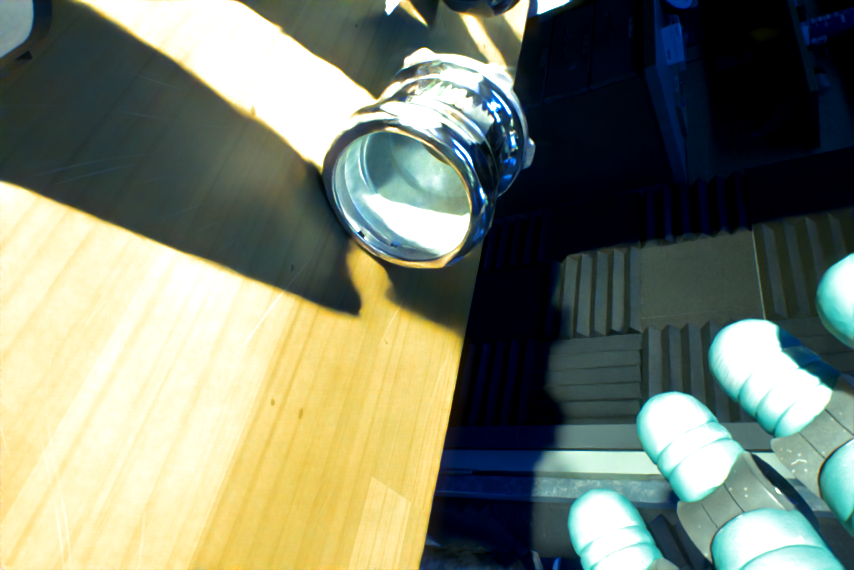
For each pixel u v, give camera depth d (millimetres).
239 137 162
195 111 150
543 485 1382
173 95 145
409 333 224
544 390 1646
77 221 121
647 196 1865
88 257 122
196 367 141
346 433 185
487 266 2055
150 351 131
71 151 122
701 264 1656
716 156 1869
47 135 118
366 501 189
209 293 147
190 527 134
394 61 242
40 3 72
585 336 1709
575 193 2016
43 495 109
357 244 203
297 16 191
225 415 146
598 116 1744
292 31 188
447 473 1531
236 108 163
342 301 192
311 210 184
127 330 127
